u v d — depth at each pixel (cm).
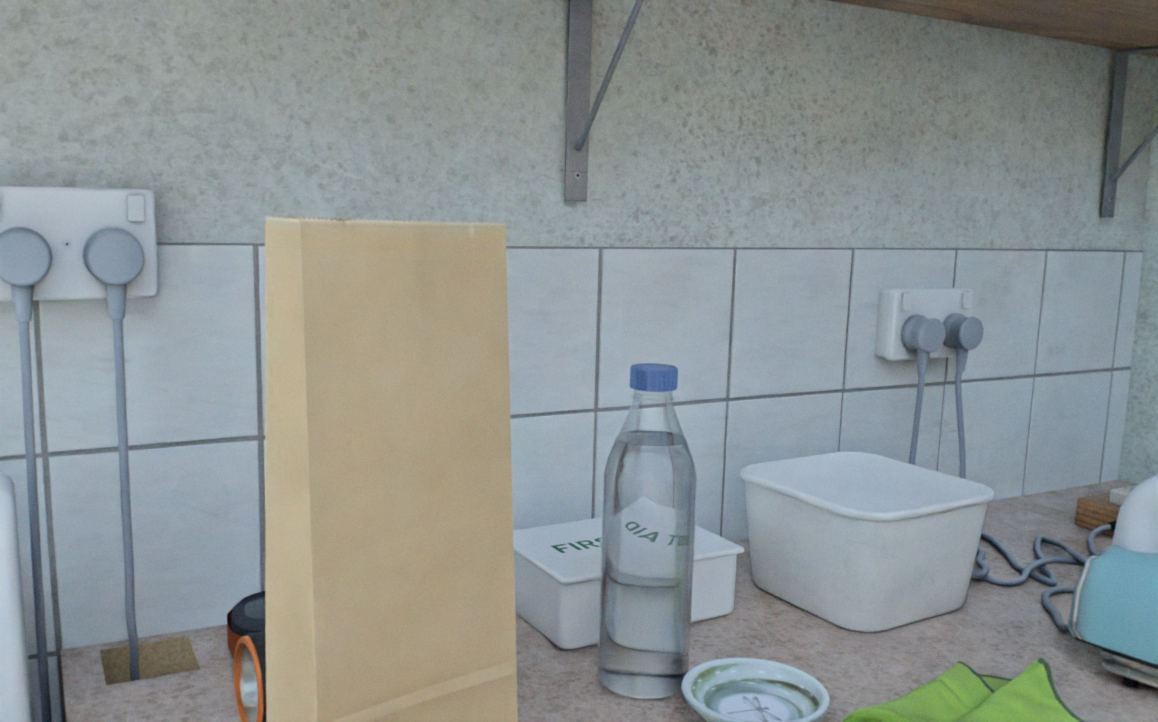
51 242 69.2
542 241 90.3
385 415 51.2
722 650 79.1
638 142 93.4
